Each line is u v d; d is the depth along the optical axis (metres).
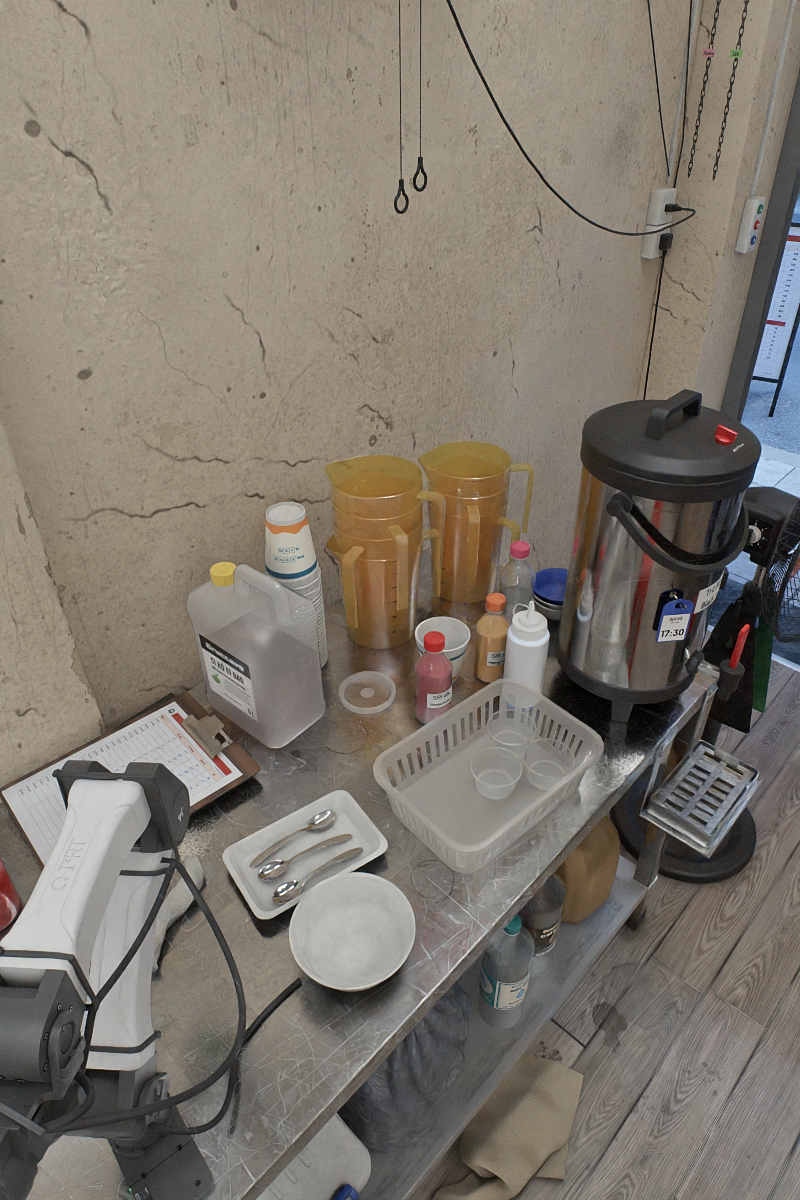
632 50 1.733
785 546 1.461
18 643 1.071
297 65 1.153
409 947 0.892
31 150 0.941
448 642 1.370
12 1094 0.532
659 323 2.300
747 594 1.604
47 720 1.159
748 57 1.840
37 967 0.559
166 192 1.088
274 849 1.056
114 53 0.963
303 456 1.496
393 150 1.354
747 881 1.918
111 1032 0.704
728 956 1.765
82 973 0.577
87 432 1.148
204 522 1.383
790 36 1.883
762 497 1.488
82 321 1.076
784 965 1.741
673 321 2.268
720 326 2.280
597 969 1.741
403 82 1.309
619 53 1.703
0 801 1.156
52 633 1.106
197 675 1.524
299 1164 1.138
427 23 1.294
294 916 0.925
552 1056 1.591
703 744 1.411
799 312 4.007
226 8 1.041
